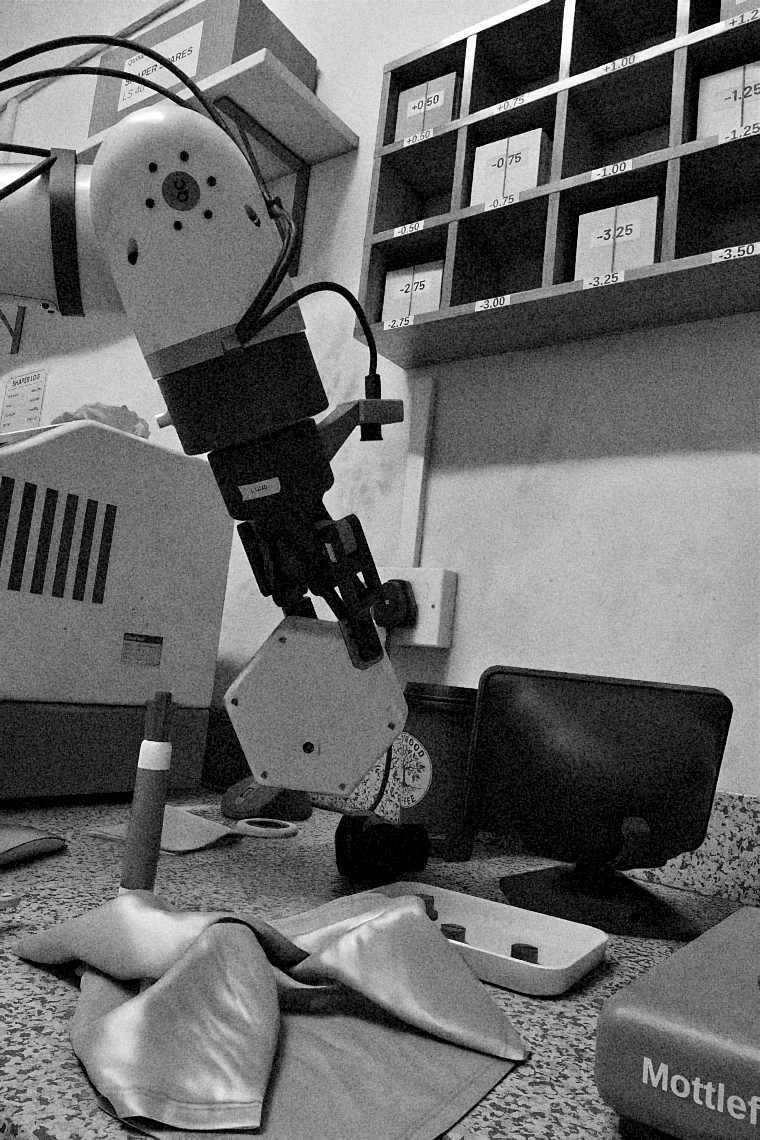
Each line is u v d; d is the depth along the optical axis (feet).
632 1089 0.962
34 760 2.512
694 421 2.652
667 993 1.030
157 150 1.478
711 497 2.580
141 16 5.040
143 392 4.444
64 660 2.591
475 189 2.943
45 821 2.394
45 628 2.539
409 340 3.092
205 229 1.524
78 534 2.629
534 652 2.844
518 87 3.263
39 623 2.523
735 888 2.289
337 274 3.724
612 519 2.759
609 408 2.833
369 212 3.183
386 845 2.092
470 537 3.075
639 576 2.672
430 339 3.063
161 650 2.893
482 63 3.051
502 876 2.306
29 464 2.494
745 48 2.494
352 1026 1.215
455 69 3.202
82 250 1.865
